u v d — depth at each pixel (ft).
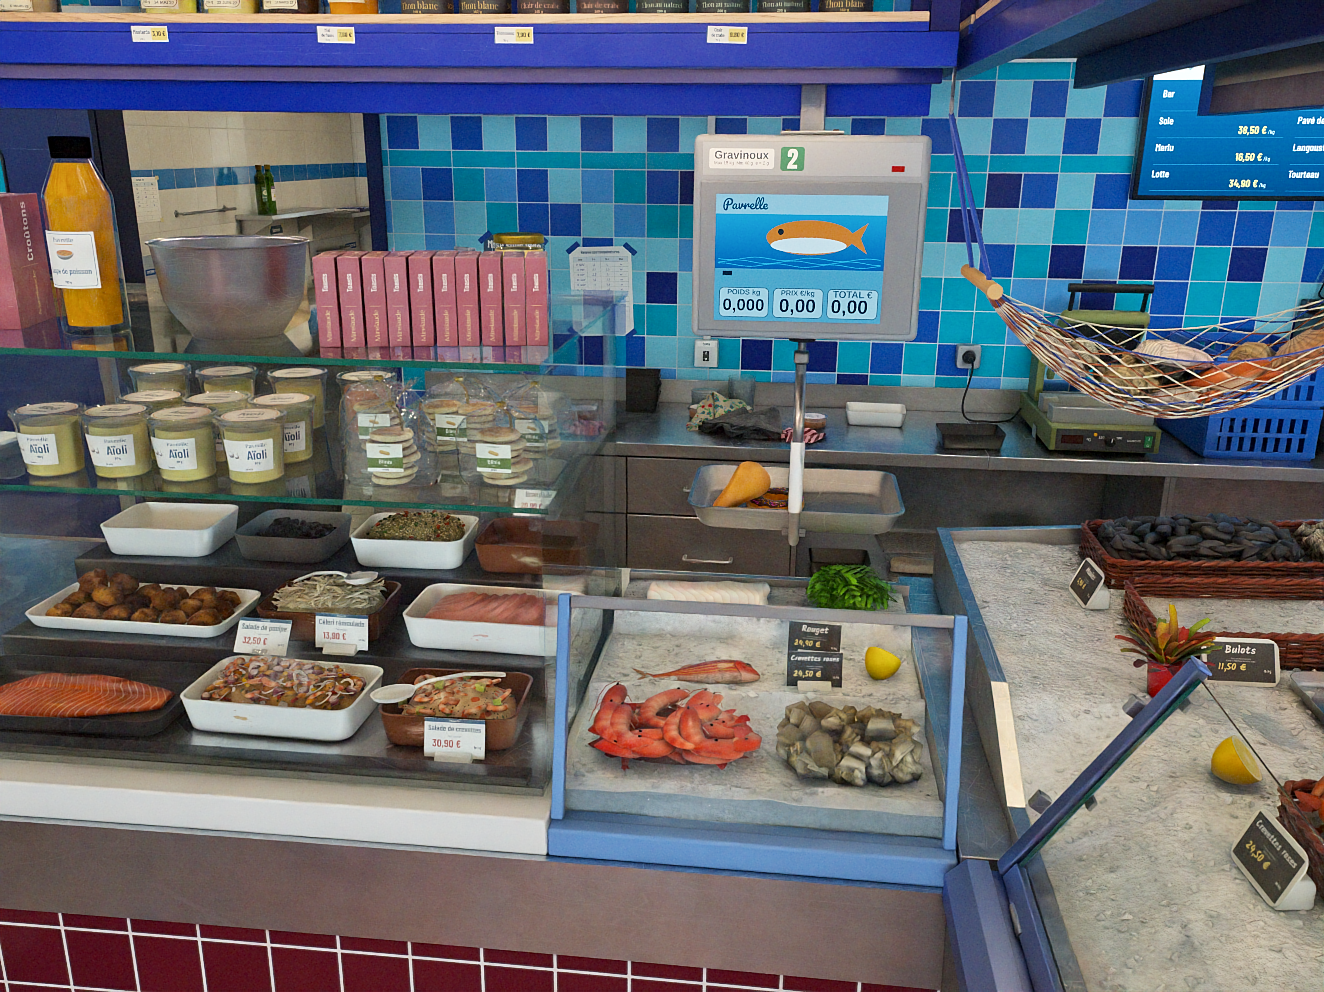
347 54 5.317
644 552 11.259
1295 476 10.264
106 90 6.527
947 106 11.443
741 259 5.961
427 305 4.578
